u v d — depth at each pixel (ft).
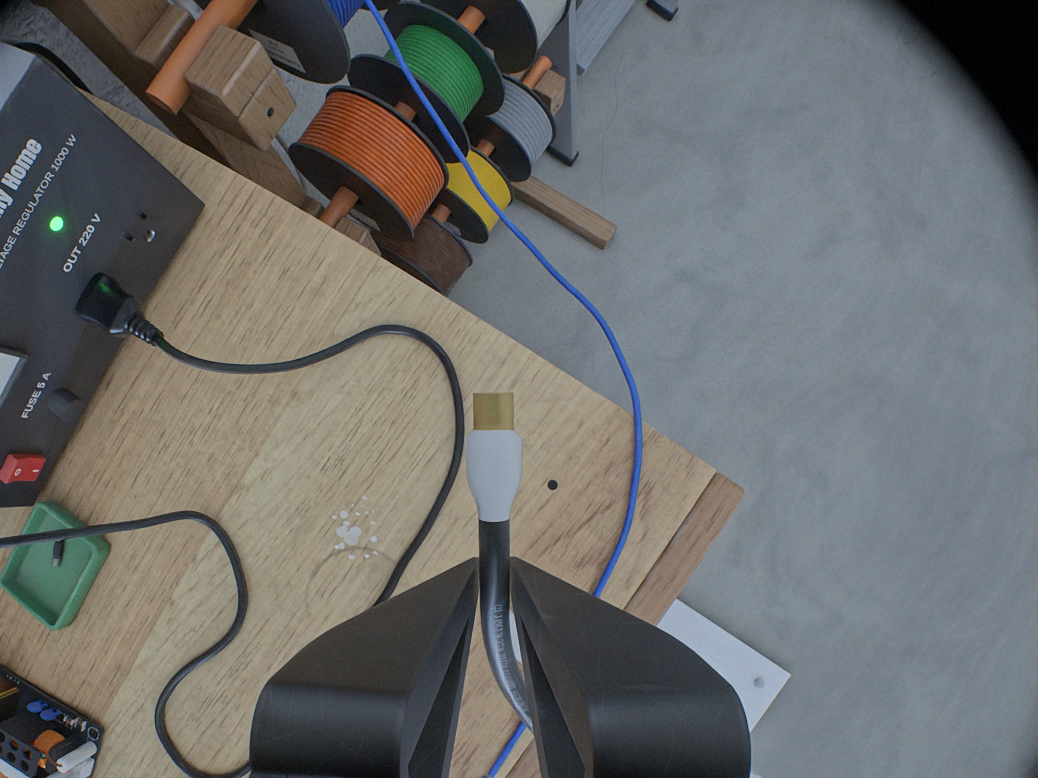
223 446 1.012
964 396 3.534
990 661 3.534
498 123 2.428
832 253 3.610
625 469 0.947
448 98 1.737
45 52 1.119
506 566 0.430
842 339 3.615
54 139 0.657
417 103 1.748
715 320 3.695
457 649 0.398
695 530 0.938
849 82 3.564
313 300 0.993
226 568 1.015
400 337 0.980
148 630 1.032
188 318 1.016
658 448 0.942
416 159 1.706
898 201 3.554
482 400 0.399
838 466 3.631
